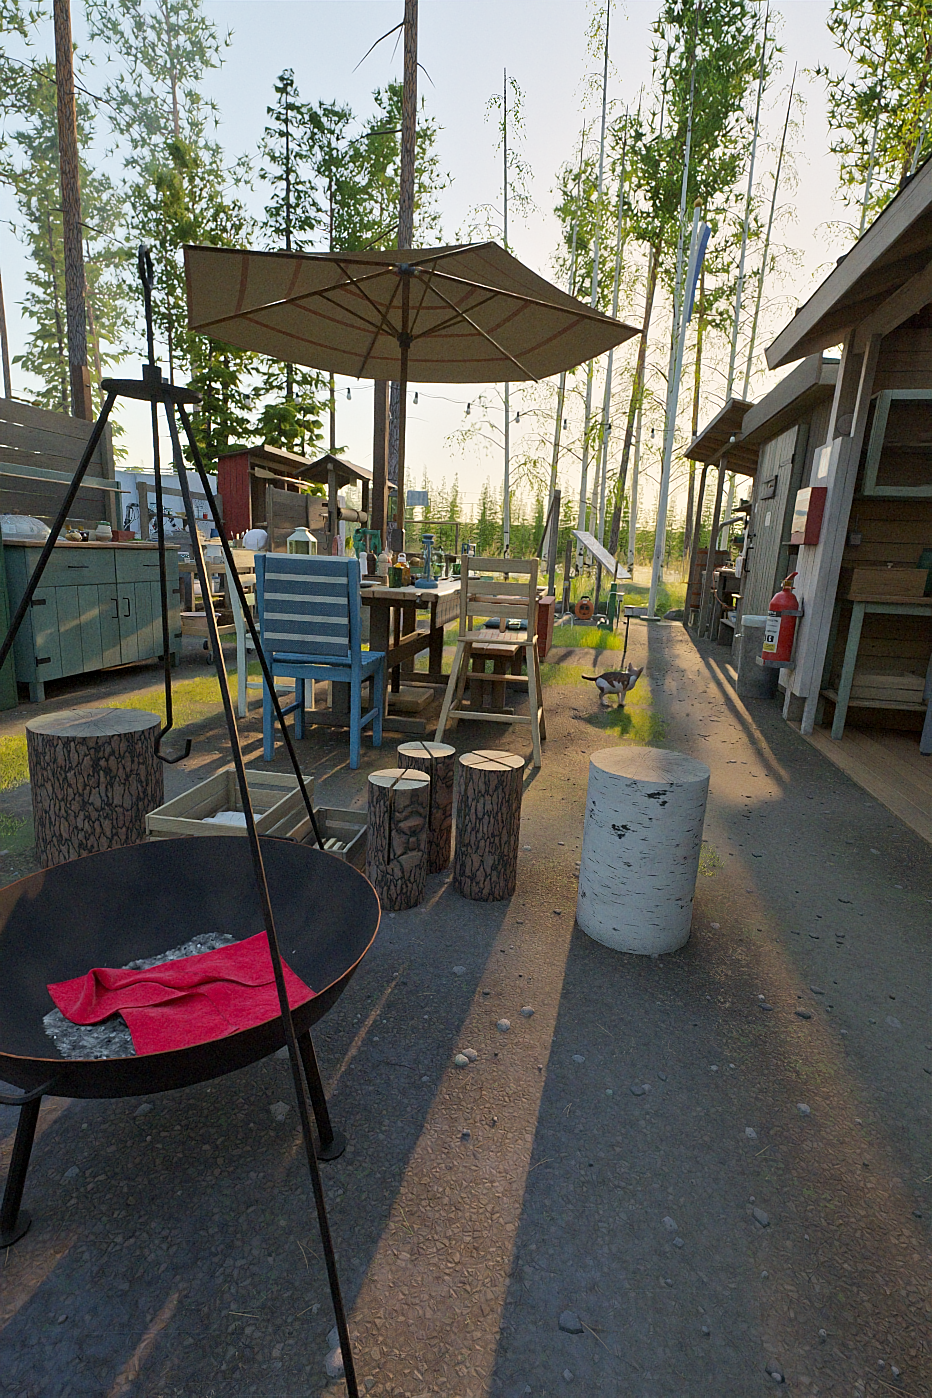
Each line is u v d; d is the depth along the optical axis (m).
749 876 2.190
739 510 9.840
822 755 3.685
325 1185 1.072
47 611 3.860
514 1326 0.898
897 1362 0.890
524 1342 0.882
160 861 1.354
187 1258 0.961
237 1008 1.125
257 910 1.340
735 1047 1.420
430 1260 0.971
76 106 22.724
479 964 1.649
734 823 2.622
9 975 1.097
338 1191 1.064
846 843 2.492
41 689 3.895
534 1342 0.882
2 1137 1.135
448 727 3.806
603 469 14.994
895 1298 0.964
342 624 2.835
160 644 4.889
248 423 15.572
